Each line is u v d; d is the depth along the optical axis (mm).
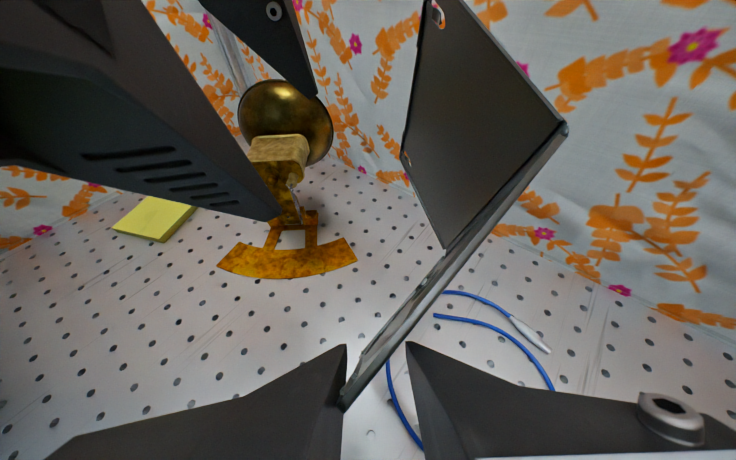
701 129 155
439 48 134
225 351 231
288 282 274
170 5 331
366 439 188
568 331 230
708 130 153
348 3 244
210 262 295
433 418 51
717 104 146
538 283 262
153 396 211
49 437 196
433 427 51
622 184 196
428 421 56
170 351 233
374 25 241
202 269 290
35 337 247
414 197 351
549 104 85
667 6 136
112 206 365
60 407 209
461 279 268
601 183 204
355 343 231
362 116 321
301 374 62
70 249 317
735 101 141
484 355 220
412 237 311
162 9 327
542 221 255
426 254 290
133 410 205
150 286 278
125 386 216
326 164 409
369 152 354
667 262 209
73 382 220
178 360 228
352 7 244
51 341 244
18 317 261
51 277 291
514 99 99
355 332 237
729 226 173
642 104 164
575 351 219
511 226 282
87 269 296
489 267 276
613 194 204
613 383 203
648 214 197
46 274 294
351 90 307
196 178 53
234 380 216
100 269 295
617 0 145
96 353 235
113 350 241
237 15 109
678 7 134
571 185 219
